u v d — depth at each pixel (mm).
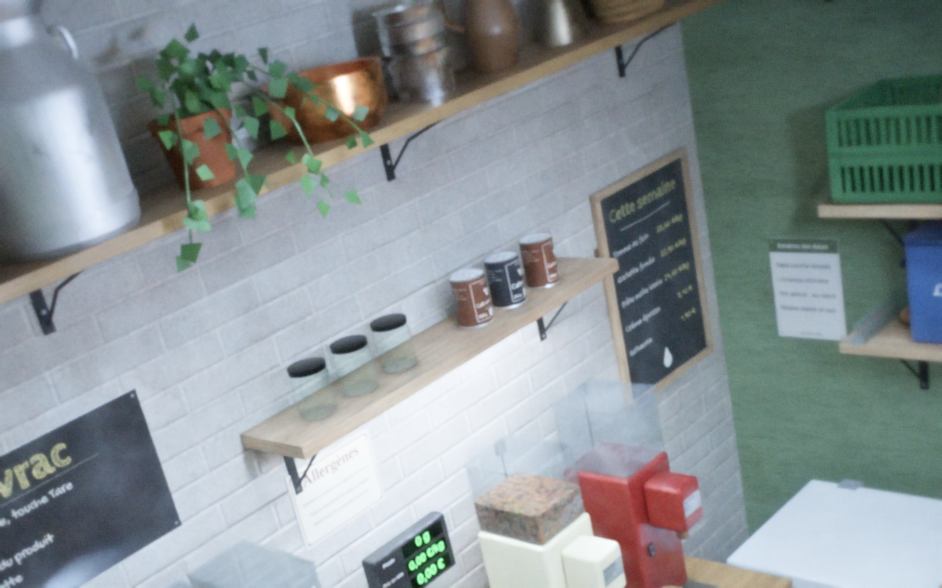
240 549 2597
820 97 3263
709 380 3799
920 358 3113
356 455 2790
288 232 2573
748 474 3987
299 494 2686
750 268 3640
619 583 2825
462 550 3095
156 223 2037
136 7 2257
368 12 2645
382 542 2892
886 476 3642
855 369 3553
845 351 3248
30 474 2229
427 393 2931
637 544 3062
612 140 3299
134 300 2337
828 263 3457
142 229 2020
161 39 2302
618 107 3298
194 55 2357
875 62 3124
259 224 2518
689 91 3516
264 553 2644
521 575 2882
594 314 3346
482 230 2989
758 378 3795
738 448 3968
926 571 3148
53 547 2282
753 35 3312
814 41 3207
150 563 2442
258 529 2624
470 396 3039
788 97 3323
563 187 3182
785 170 3424
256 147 2487
